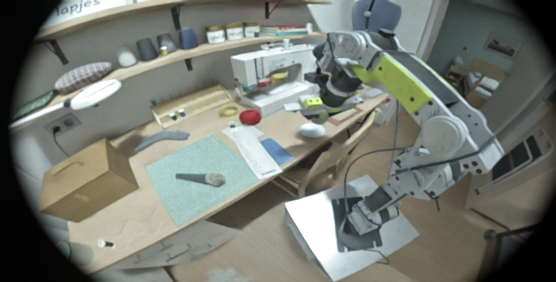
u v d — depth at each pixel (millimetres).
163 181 450
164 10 441
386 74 182
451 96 150
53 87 307
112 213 327
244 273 661
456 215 871
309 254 650
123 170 396
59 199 209
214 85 797
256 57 554
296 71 787
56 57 267
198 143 594
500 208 647
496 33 1906
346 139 1606
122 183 359
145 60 446
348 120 717
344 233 397
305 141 615
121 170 382
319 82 372
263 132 651
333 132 654
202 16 562
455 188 1075
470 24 2229
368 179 561
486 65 2516
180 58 493
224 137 625
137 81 563
